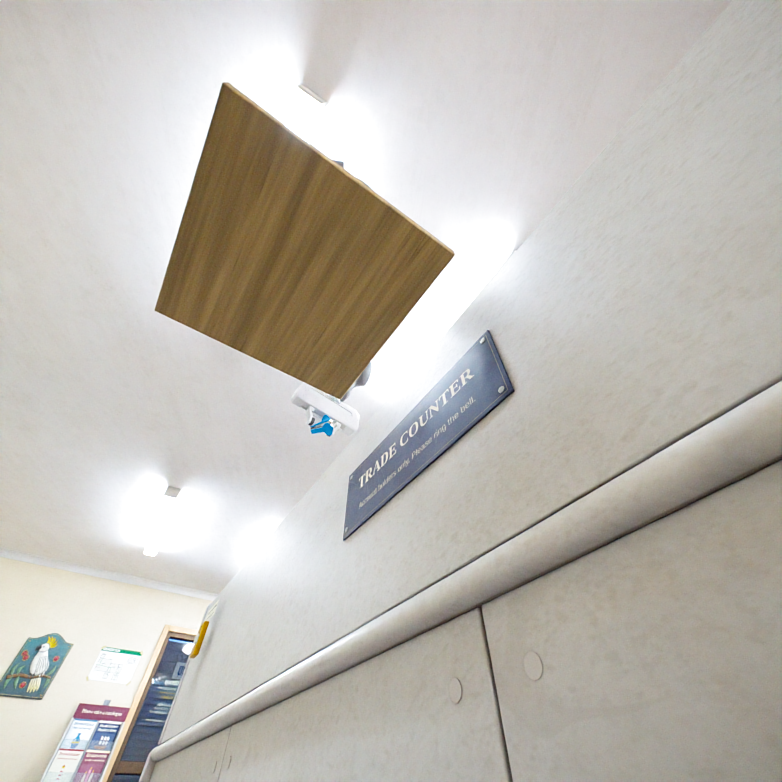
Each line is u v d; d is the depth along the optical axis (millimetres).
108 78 1542
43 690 3634
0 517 3696
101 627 4170
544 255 423
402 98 1592
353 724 362
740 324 215
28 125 1643
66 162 1735
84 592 4284
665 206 301
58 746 3366
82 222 1907
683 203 287
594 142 1700
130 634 4266
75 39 1466
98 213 1880
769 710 149
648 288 280
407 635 342
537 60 1516
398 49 1492
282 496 3499
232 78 1545
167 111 1615
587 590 229
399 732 308
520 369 370
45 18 1427
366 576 451
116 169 1755
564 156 1735
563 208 432
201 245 474
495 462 342
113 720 3740
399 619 345
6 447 3022
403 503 451
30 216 1887
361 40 1474
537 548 253
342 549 543
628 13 1430
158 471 3240
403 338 2376
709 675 167
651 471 210
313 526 696
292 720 465
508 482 317
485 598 287
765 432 176
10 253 2007
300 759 413
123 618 4323
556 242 413
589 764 191
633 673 191
